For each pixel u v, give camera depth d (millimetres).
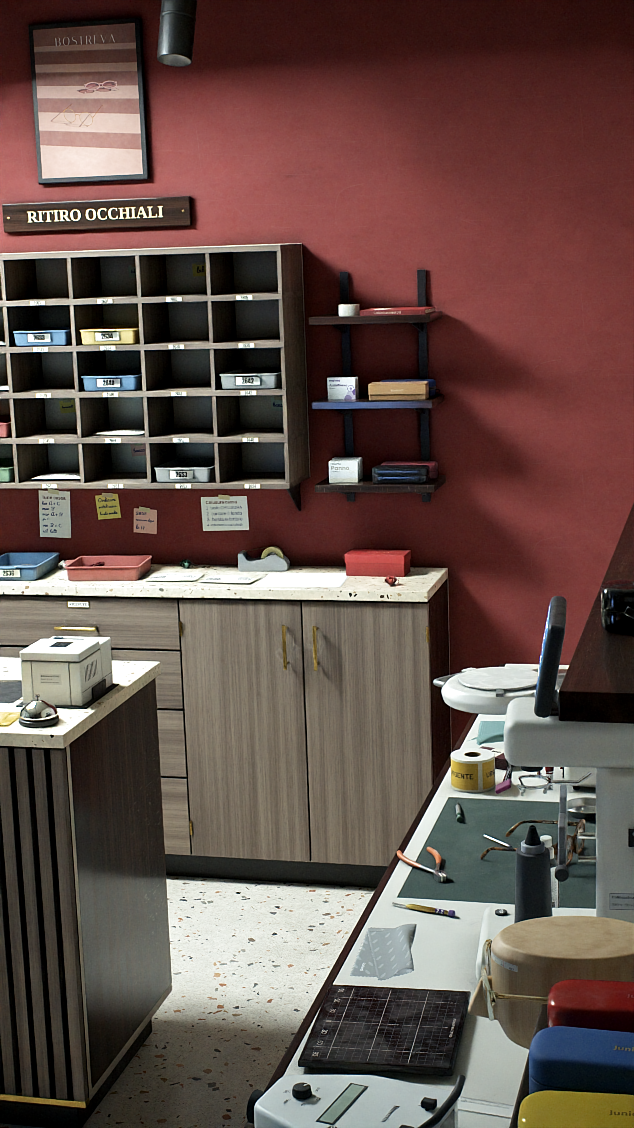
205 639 4929
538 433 4918
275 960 4547
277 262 4753
